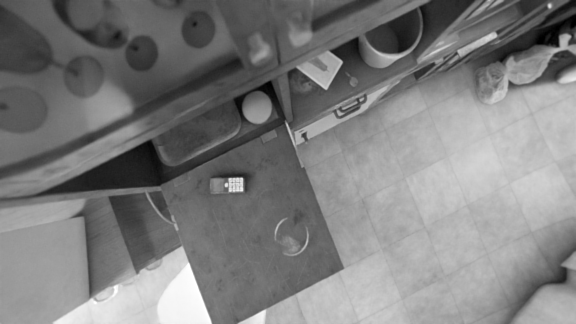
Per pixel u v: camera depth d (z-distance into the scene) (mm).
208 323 1454
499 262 1867
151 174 933
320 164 1895
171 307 1431
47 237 984
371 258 1869
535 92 1914
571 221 1879
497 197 1885
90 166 499
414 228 1877
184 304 1442
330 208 1883
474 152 1898
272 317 1854
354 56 990
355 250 1871
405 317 1853
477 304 1856
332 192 1887
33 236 947
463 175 1891
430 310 1855
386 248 1872
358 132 1904
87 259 1130
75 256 1077
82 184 622
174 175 973
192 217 948
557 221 1879
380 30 990
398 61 989
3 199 480
